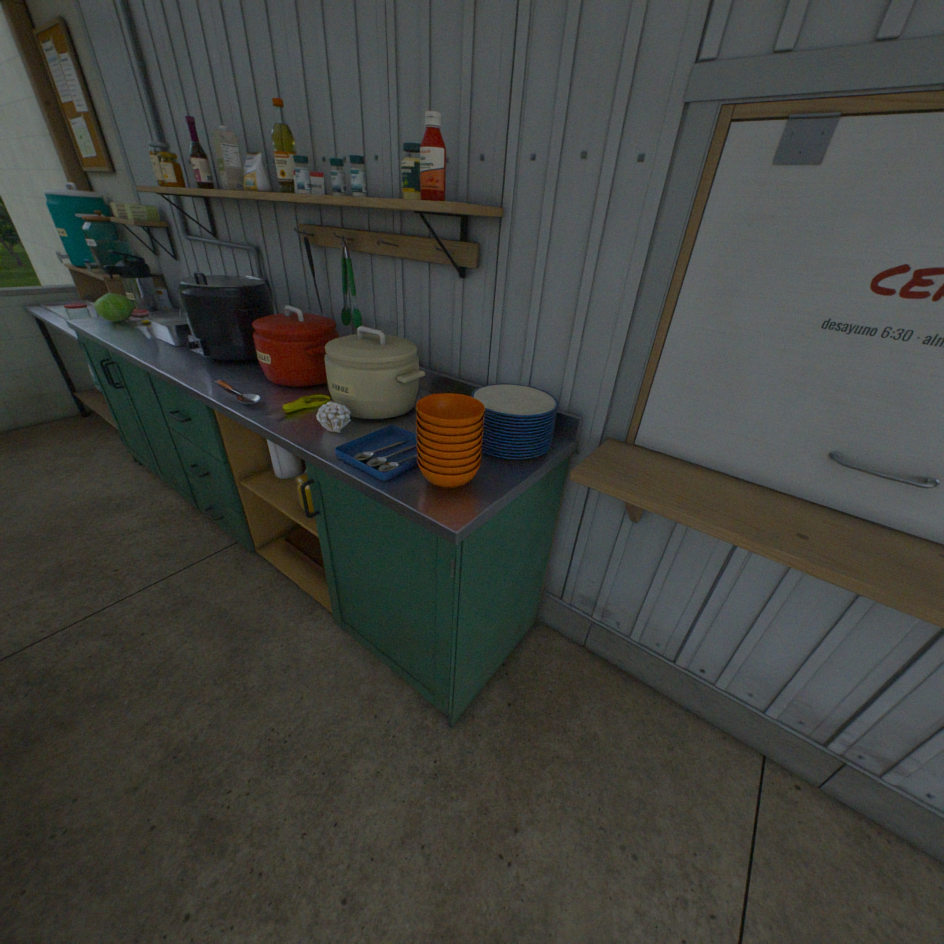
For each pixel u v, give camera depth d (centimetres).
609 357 118.0
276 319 150.0
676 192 93.9
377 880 107.4
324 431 126.7
